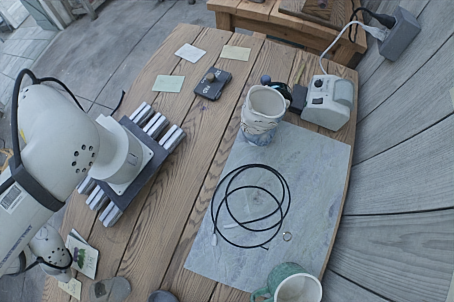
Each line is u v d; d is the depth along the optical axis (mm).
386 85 385
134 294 338
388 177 300
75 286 330
